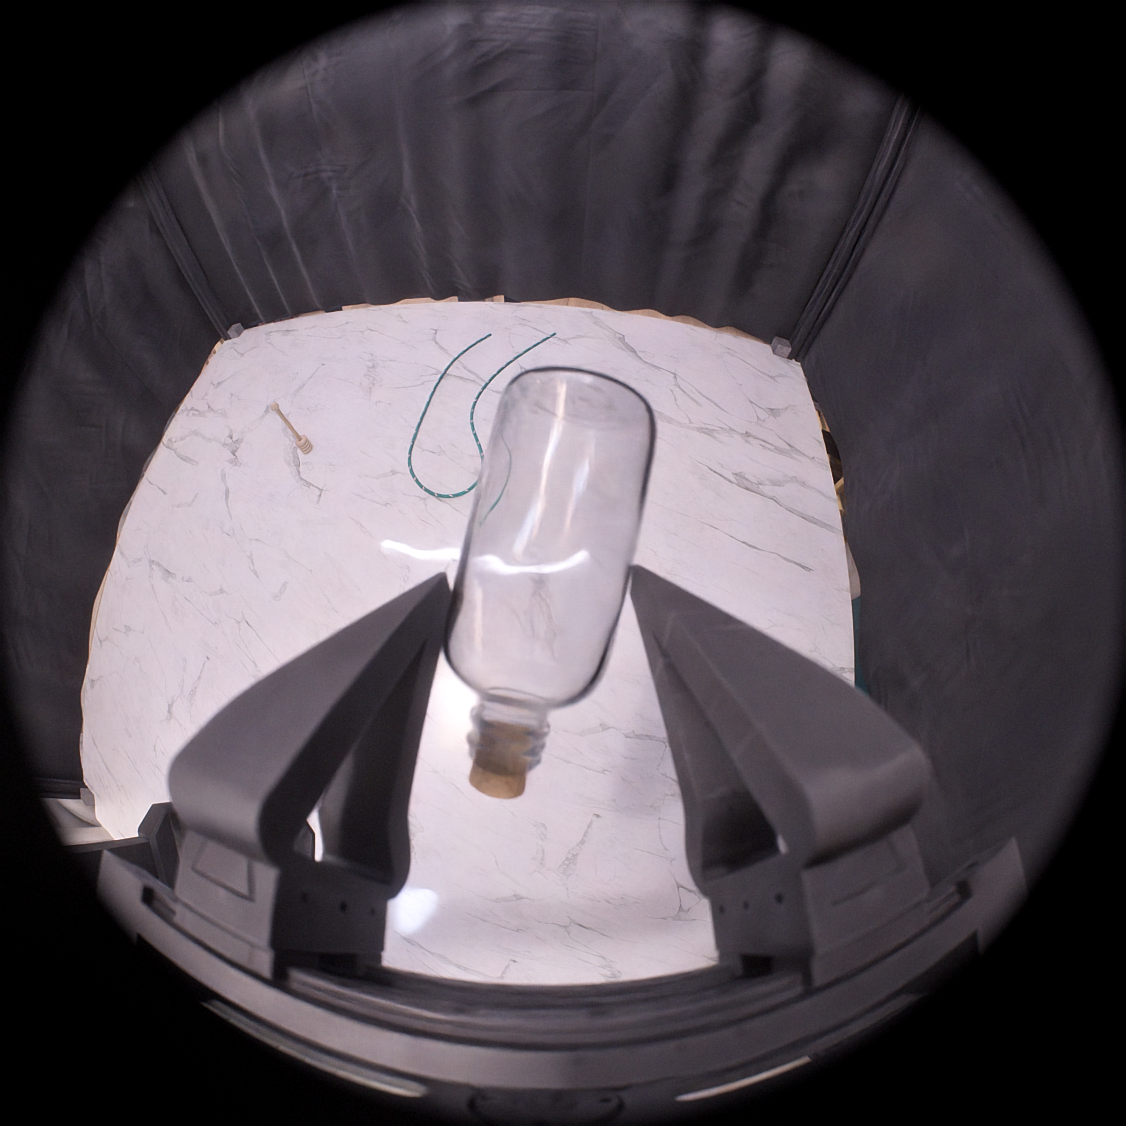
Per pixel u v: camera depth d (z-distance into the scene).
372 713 0.061
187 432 0.537
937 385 0.302
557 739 0.394
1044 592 0.155
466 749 0.387
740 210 0.413
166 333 0.454
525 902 0.324
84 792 0.240
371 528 0.472
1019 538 0.193
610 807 0.369
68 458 0.295
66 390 0.247
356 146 0.319
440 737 0.390
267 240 0.457
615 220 0.478
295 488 0.491
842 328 0.475
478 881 0.331
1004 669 0.198
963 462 0.266
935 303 0.268
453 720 0.397
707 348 0.612
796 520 0.496
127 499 0.475
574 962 0.293
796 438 0.549
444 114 0.298
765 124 0.260
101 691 0.344
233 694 0.384
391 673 0.069
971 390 0.244
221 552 0.452
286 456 0.511
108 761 0.300
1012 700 0.180
